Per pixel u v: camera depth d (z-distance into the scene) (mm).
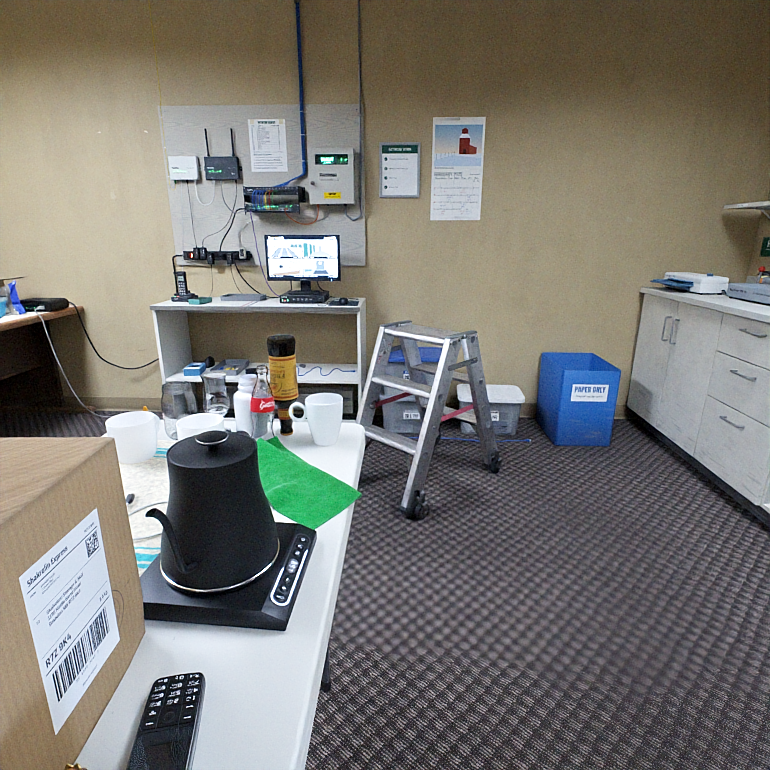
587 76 2668
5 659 345
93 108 2821
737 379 2131
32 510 372
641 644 1456
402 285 3050
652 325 2864
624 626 1522
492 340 3131
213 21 2665
